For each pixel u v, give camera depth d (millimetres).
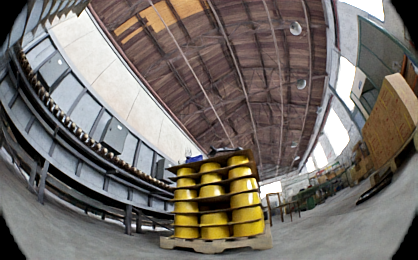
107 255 315
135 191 1872
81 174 1062
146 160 2390
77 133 935
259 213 965
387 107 315
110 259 284
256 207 993
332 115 7015
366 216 180
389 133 318
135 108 2408
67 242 159
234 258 601
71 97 1080
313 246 341
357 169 2013
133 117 2304
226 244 794
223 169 1273
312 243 390
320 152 10217
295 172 18749
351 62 3060
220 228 975
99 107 1601
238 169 1219
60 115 706
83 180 1024
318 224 746
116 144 1572
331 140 7802
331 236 317
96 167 1288
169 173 2557
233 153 1286
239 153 1294
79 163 1045
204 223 1030
